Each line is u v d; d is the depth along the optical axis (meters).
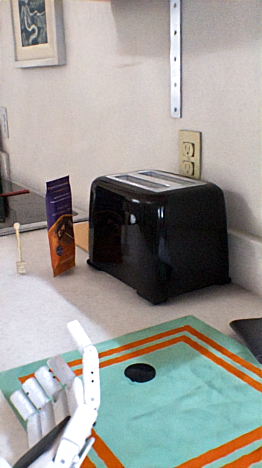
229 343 0.791
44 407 0.533
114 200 0.984
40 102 1.743
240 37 0.918
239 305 0.919
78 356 0.768
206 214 0.935
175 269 0.919
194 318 0.874
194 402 0.653
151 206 0.893
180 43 1.058
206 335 0.817
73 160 1.597
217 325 0.849
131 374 0.705
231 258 1.005
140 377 0.698
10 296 0.987
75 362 0.752
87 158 1.513
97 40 1.349
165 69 1.121
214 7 0.961
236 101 0.953
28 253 1.223
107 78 1.338
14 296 0.986
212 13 0.968
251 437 0.588
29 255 1.209
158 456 0.563
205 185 0.954
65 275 1.081
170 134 1.145
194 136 1.066
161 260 0.905
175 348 0.781
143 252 0.921
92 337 0.824
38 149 1.830
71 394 0.510
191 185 0.950
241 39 0.917
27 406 0.539
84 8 1.379
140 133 1.248
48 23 1.541
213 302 0.934
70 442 0.411
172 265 0.914
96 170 1.477
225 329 0.835
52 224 1.043
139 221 0.918
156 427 0.609
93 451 0.574
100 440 0.591
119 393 0.676
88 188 1.541
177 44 1.064
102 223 1.034
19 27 1.740
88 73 1.421
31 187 1.956
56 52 1.508
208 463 0.551
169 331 0.833
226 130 0.989
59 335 0.833
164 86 1.134
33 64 1.670
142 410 0.641
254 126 0.925
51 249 1.061
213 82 0.998
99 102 1.395
